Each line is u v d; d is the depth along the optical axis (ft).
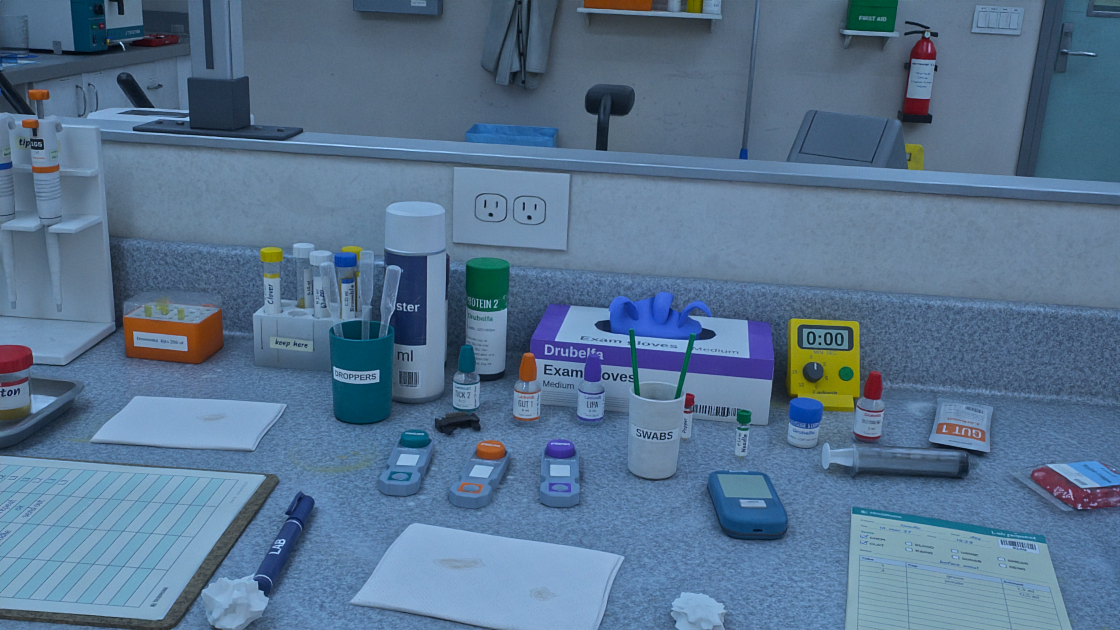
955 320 3.877
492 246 4.054
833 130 12.996
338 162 4.021
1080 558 2.850
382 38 17.561
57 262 3.900
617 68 17.319
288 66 17.848
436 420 3.432
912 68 16.538
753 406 3.566
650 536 2.855
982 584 2.682
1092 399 3.904
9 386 3.277
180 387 3.666
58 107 12.984
